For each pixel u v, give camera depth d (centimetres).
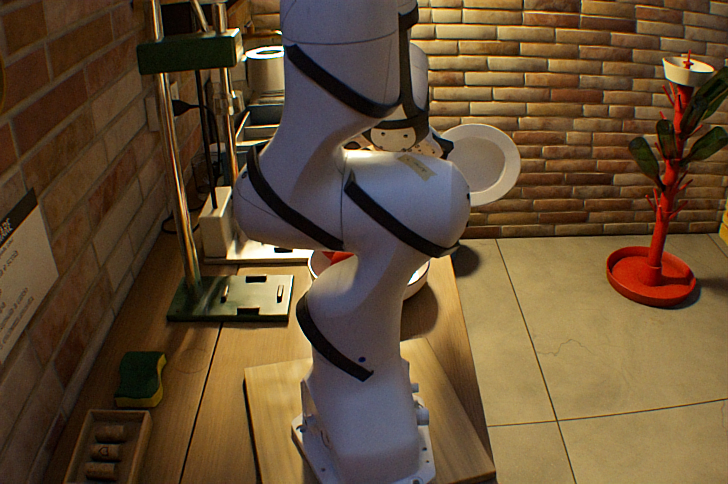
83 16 93.6
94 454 76.9
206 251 122.5
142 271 122.0
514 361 227.6
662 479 170.8
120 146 113.8
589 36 253.6
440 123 277.1
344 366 72.4
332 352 71.7
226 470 78.3
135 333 104.4
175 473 77.5
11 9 70.3
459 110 273.7
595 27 251.3
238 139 149.7
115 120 111.5
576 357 226.7
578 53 258.3
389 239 63.0
